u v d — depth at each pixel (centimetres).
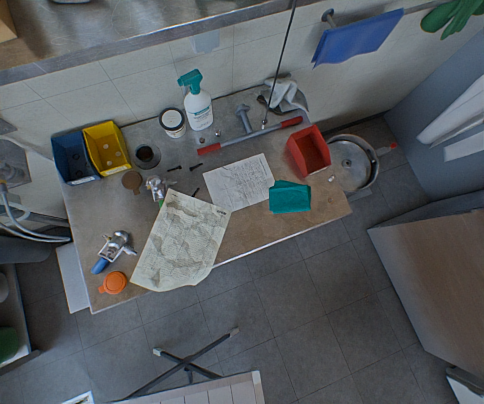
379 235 161.8
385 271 172.8
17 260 141.5
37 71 37.0
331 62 89.4
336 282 169.4
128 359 152.8
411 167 191.3
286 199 88.1
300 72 101.9
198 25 39.5
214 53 76.0
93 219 84.0
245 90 98.2
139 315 158.5
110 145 89.7
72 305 149.4
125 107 84.0
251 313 162.3
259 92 98.2
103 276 80.2
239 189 88.9
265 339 159.3
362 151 157.3
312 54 93.8
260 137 93.9
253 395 90.8
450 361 139.5
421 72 146.7
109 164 87.1
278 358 157.3
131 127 92.1
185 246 83.6
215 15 39.0
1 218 126.8
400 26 97.3
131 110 86.5
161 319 158.7
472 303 113.1
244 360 156.0
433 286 132.2
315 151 93.4
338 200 90.0
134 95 80.3
